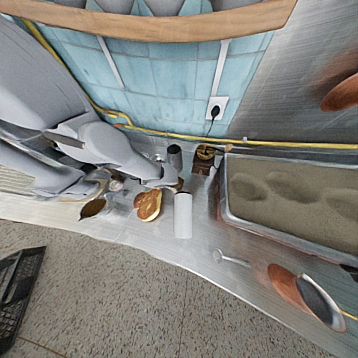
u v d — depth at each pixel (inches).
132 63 16.90
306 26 11.81
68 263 41.17
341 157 20.12
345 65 13.15
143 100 20.44
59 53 19.58
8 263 41.44
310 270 13.07
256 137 20.25
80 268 40.03
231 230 14.92
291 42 12.44
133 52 16.00
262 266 12.95
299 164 15.73
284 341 31.69
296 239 9.71
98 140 5.48
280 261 13.30
